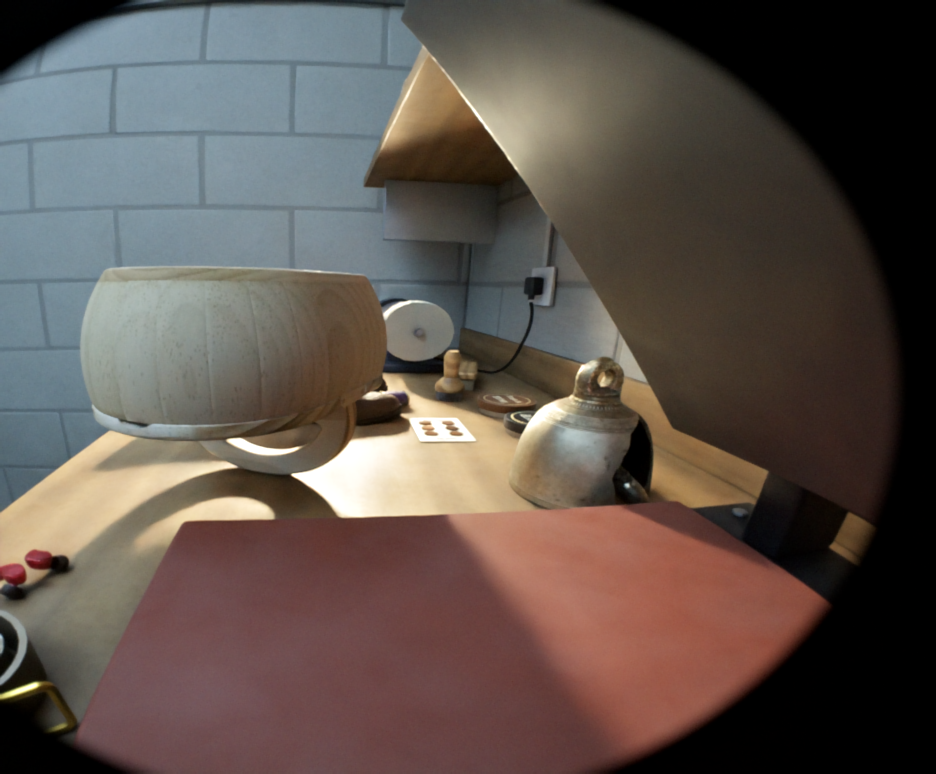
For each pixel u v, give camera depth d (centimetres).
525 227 90.4
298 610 19.6
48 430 128.5
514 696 14.9
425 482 41.6
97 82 100.3
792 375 15.2
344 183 115.2
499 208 103.2
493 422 60.7
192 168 110.3
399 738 13.2
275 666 16.2
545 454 36.6
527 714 14.0
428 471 44.1
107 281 27.4
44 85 98.5
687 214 14.6
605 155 15.9
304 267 121.0
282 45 102.2
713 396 21.2
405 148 75.5
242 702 14.4
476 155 78.1
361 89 107.7
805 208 10.3
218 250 117.6
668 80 10.9
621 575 22.1
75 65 97.8
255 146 110.1
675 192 14.3
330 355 31.9
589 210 19.5
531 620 19.0
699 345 19.5
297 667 16.2
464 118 59.8
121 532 31.6
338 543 25.1
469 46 17.0
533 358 83.6
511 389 80.8
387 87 108.1
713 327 17.7
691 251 15.8
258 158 111.2
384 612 19.6
